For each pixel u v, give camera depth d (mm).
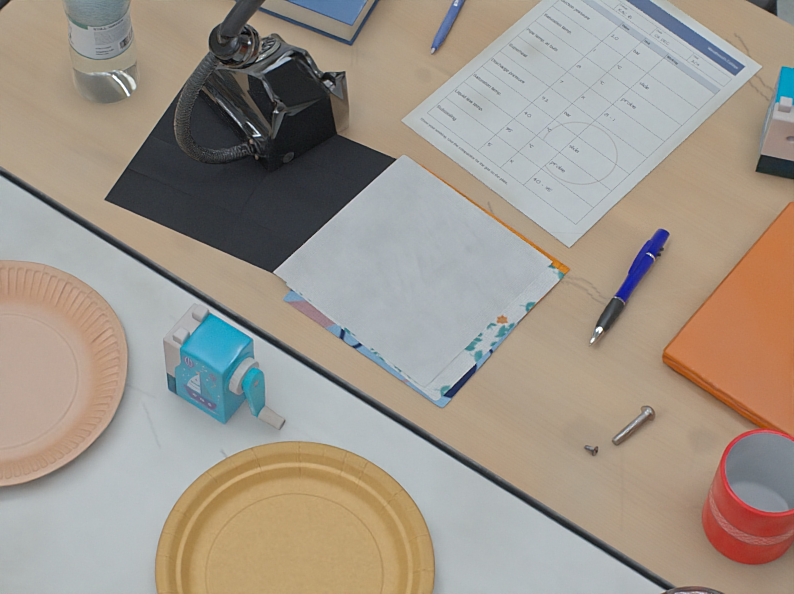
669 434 1791
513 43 2016
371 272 1862
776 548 1704
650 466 1773
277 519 1729
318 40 2009
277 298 1848
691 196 1928
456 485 1755
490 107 1973
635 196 1925
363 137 1948
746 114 1982
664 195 1927
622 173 1937
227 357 1711
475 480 1759
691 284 1875
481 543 1727
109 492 1738
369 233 1884
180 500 1716
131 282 1851
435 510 1742
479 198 1916
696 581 1717
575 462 1772
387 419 1787
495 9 2040
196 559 1707
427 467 1763
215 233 1882
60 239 1872
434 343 1825
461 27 2025
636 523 1743
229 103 1927
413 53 2005
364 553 1716
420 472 1760
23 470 1726
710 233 1906
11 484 1717
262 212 1897
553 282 1866
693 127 1970
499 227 1895
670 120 1973
